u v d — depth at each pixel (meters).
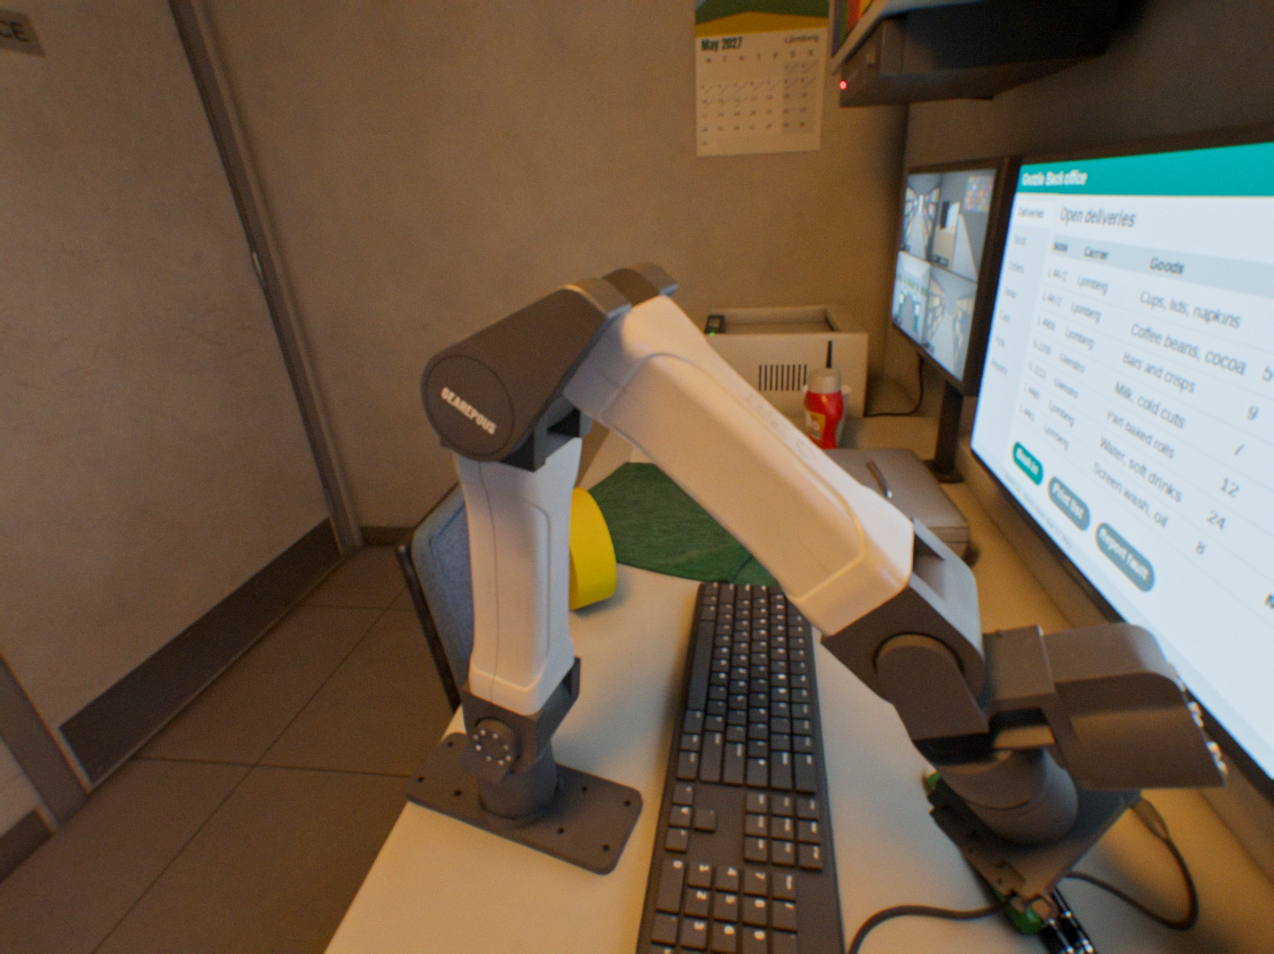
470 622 0.698
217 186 1.745
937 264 0.896
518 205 1.816
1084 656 0.288
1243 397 0.353
